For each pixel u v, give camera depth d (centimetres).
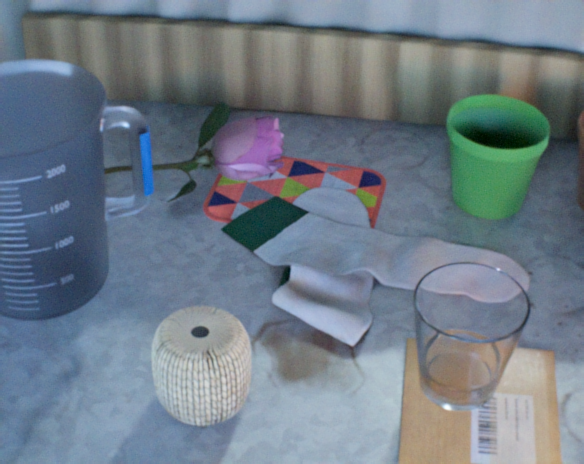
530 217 101.6
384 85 111.8
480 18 110.4
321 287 91.9
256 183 104.8
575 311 90.9
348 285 92.2
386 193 104.2
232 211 101.1
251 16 113.2
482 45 108.4
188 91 115.5
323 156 109.1
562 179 106.8
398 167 107.8
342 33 109.6
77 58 114.5
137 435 79.1
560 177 107.1
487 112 103.0
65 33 112.7
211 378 75.9
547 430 79.5
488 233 99.5
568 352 86.8
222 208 101.4
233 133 101.6
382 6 109.7
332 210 101.1
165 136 111.7
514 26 108.7
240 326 78.7
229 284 93.1
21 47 119.5
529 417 80.6
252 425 80.2
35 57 115.0
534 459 77.2
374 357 86.3
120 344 86.9
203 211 101.4
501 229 100.0
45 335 87.5
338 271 93.2
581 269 95.5
